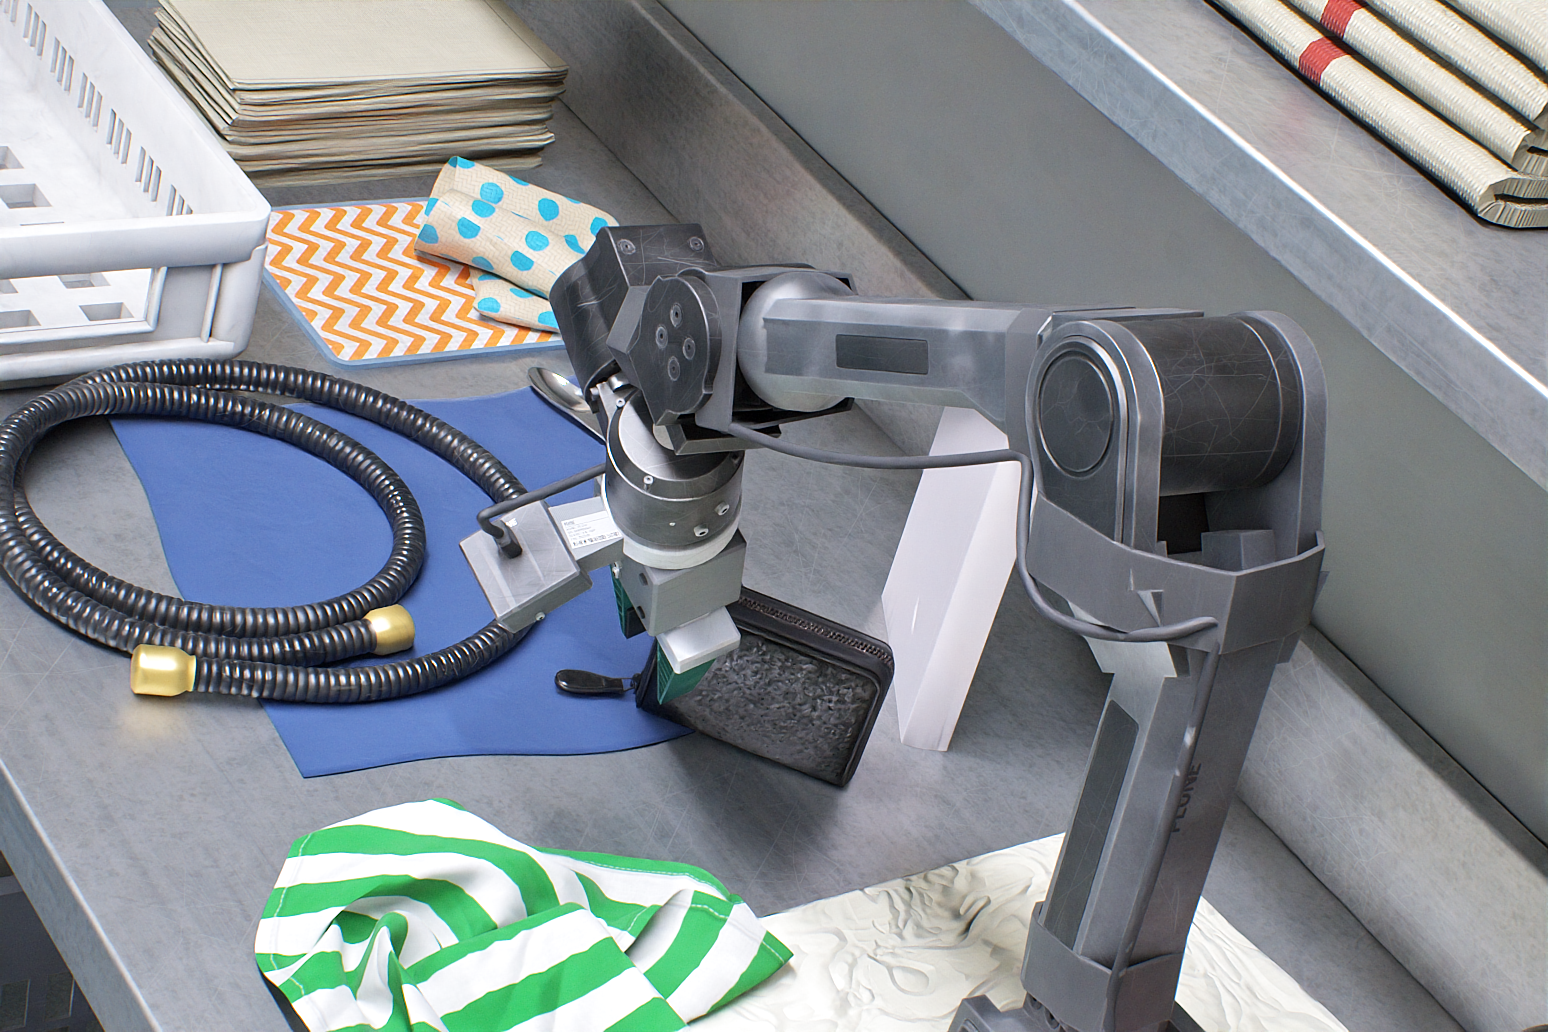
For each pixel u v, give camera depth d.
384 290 1.865
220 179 1.740
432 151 1.988
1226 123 1.164
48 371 1.684
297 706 1.530
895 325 1.185
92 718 1.486
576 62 2.111
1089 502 1.065
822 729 1.568
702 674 1.537
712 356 1.280
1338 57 1.199
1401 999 1.566
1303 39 1.209
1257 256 1.648
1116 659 1.085
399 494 1.670
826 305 1.233
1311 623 1.647
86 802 1.437
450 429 1.735
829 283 1.272
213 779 1.473
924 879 1.546
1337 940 1.592
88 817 1.429
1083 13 1.218
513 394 1.812
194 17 1.937
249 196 1.717
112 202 1.850
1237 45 1.228
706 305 1.282
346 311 1.835
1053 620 1.080
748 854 1.528
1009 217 1.807
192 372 1.715
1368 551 1.608
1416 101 1.178
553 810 1.518
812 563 1.751
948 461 1.158
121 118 1.835
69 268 1.652
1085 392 1.062
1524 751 1.539
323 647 1.548
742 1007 1.435
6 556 1.541
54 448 1.656
